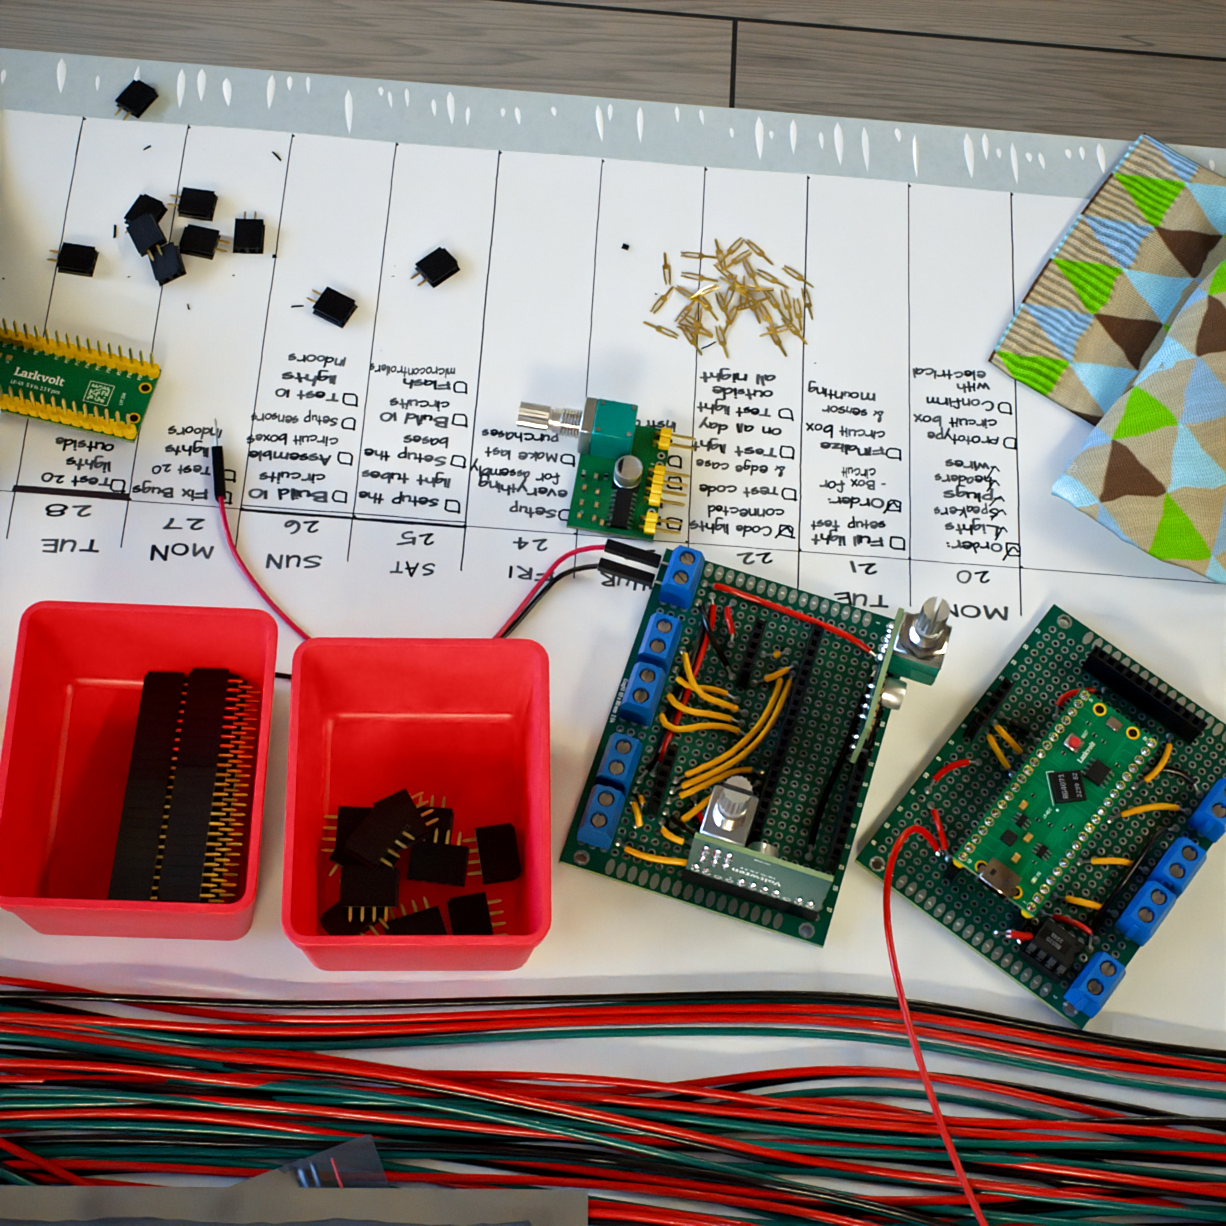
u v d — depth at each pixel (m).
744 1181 0.468
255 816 0.466
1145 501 0.534
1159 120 1.531
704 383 0.554
